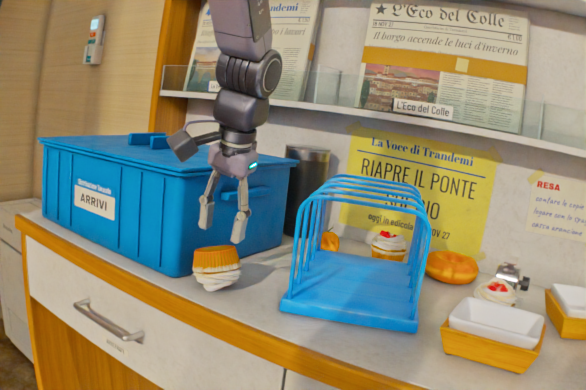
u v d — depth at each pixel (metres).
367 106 0.868
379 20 0.861
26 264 0.845
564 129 0.725
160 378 0.647
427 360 0.491
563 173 0.735
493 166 0.806
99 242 0.728
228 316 0.557
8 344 1.618
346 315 0.567
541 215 0.765
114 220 0.699
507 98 0.736
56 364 0.939
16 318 1.514
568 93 0.711
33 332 0.876
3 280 1.535
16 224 0.821
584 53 0.682
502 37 0.740
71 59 1.483
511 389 0.427
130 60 1.307
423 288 0.726
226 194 0.684
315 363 0.483
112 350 0.705
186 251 0.651
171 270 0.642
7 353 1.552
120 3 1.320
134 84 1.304
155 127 1.095
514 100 0.730
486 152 0.810
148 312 0.639
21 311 1.470
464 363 0.486
